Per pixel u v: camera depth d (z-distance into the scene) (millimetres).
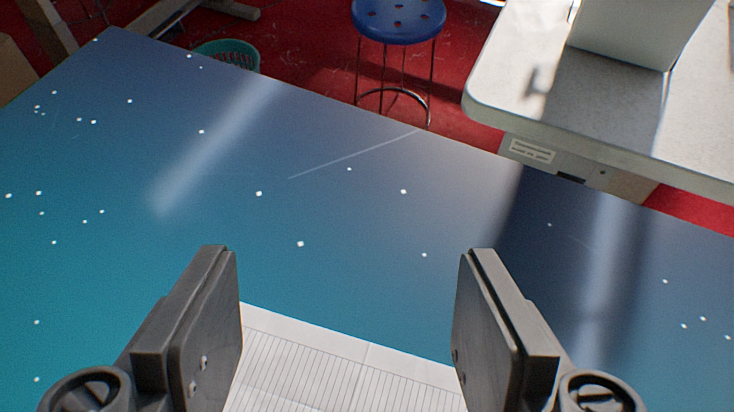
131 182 557
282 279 483
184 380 73
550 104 686
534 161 744
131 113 627
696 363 432
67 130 608
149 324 75
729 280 483
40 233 513
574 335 448
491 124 705
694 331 450
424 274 487
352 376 425
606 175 700
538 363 70
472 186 556
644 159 630
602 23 704
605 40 722
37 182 556
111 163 574
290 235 514
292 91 654
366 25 1305
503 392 75
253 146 592
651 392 416
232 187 553
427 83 1842
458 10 2149
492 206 539
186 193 547
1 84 1137
